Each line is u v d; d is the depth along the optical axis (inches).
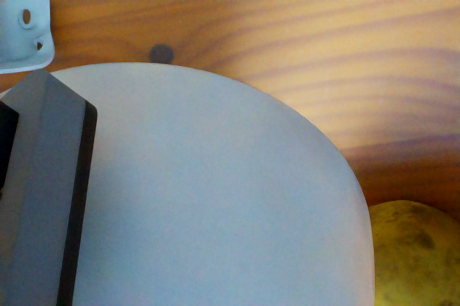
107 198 4.69
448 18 14.31
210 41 15.55
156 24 15.77
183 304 4.48
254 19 15.24
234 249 4.67
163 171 4.80
